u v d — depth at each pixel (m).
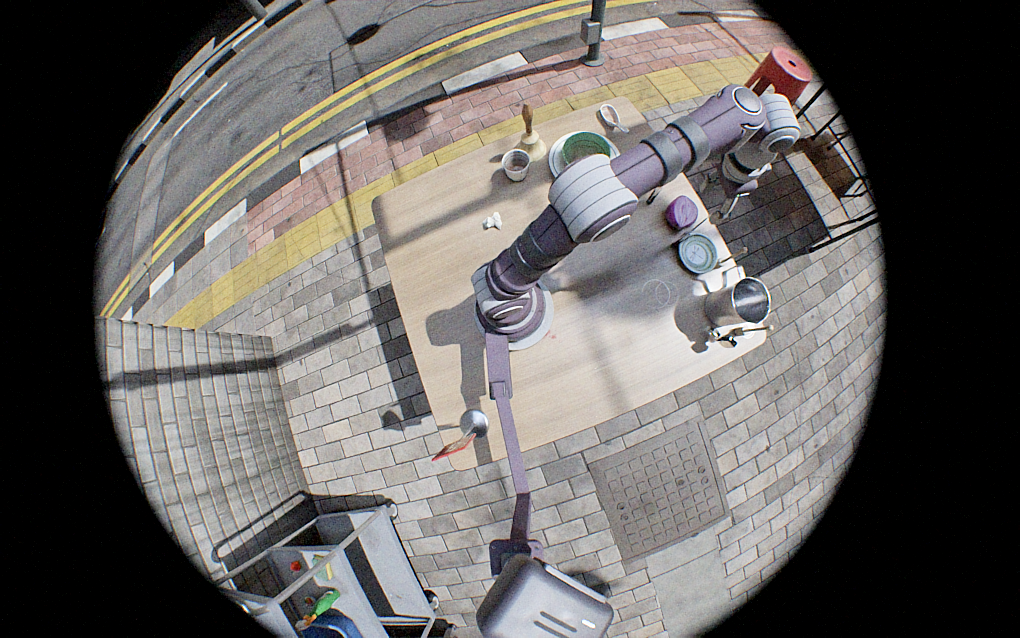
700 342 0.548
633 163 0.187
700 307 0.560
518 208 0.672
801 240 1.169
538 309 0.474
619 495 1.148
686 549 1.026
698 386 1.172
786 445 1.021
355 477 1.375
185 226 2.071
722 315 0.497
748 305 0.497
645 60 1.520
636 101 1.478
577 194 0.195
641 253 0.603
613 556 1.091
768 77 1.006
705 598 0.932
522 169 0.681
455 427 0.608
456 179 0.716
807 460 0.970
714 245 0.553
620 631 0.980
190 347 1.062
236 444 1.109
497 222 0.657
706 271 0.548
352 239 1.629
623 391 0.561
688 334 0.556
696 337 0.551
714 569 0.965
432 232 0.700
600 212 0.188
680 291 0.574
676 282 0.579
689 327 0.558
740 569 0.930
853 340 1.012
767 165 0.235
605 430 1.218
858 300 1.034
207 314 1.795
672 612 0.952
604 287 0.605
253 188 1.912
